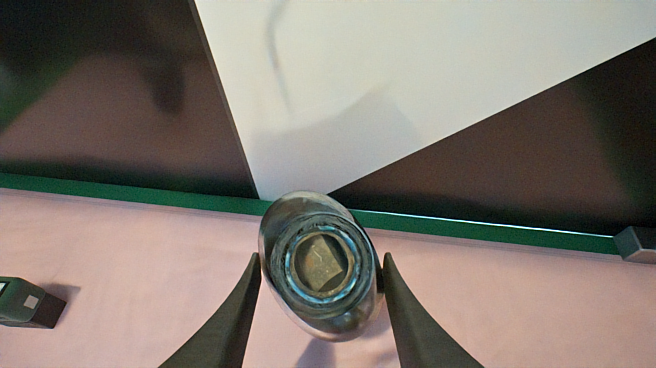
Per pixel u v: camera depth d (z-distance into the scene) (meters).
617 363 0.275
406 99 0.243
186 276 0.328
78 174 0.394
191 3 0.208
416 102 0.244
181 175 0.365
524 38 0.197
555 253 0.335
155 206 0.379
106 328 0.300
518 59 0.208
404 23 0.199
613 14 0.180
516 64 0.210
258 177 0.348
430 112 0.250
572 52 0.200
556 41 0.196
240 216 0.369
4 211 0.379
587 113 0.232
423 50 0.211
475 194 0.321
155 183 0.386
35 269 0.336
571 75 0.211
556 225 0.344
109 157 0.356
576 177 0.284
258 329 0.297
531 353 0.281
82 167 0.380
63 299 0.317
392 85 0.235
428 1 0.188
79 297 0.317
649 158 0.256
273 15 0.206
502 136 0.259
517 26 0.192
